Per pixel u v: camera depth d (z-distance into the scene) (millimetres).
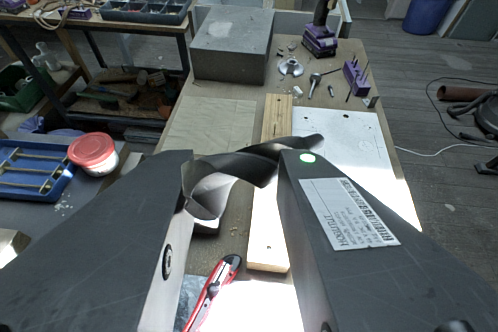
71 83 1757
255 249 419
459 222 1402
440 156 1693
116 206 69
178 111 686
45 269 52
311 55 876
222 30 762
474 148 1742
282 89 754
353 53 890
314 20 845
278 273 439
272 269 429
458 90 1974
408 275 53
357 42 938
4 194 526
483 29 2584
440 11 2521
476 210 1450
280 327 389
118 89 1670
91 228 62
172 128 647
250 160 88
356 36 2686
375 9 3116
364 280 51
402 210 498
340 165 563
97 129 1781
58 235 60
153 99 1615
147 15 1010
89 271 52
